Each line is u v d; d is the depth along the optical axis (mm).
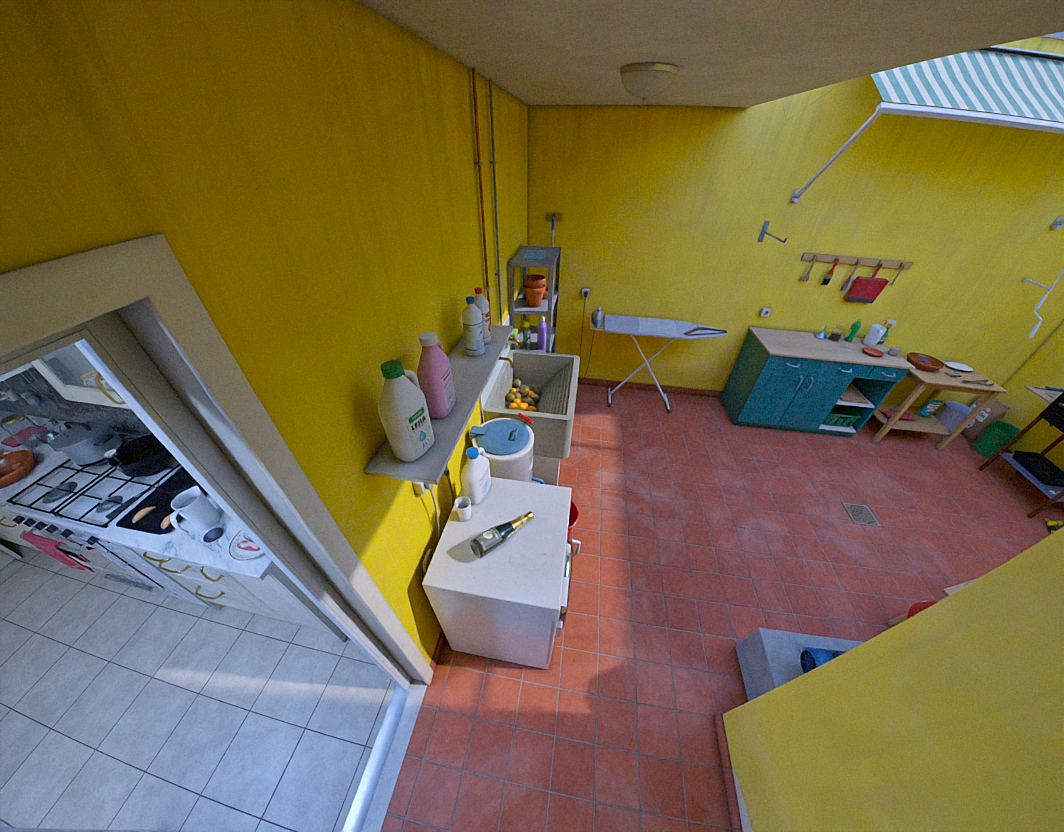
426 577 1348
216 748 1512
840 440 3220
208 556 1349
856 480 2822
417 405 936
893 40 821
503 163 2038
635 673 1784
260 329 610
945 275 2648
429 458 1022
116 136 373
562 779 1463
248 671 1767
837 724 940
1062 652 504
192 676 1736
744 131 2356
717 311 3205
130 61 370
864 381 3137
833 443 3187
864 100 2118
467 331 1438
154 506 1534
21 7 276
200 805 1357
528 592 1303
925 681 723
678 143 2473
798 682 1126
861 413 3136
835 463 2980
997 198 2268
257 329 604
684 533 2446
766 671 1566
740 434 3290
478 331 1443
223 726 1579
